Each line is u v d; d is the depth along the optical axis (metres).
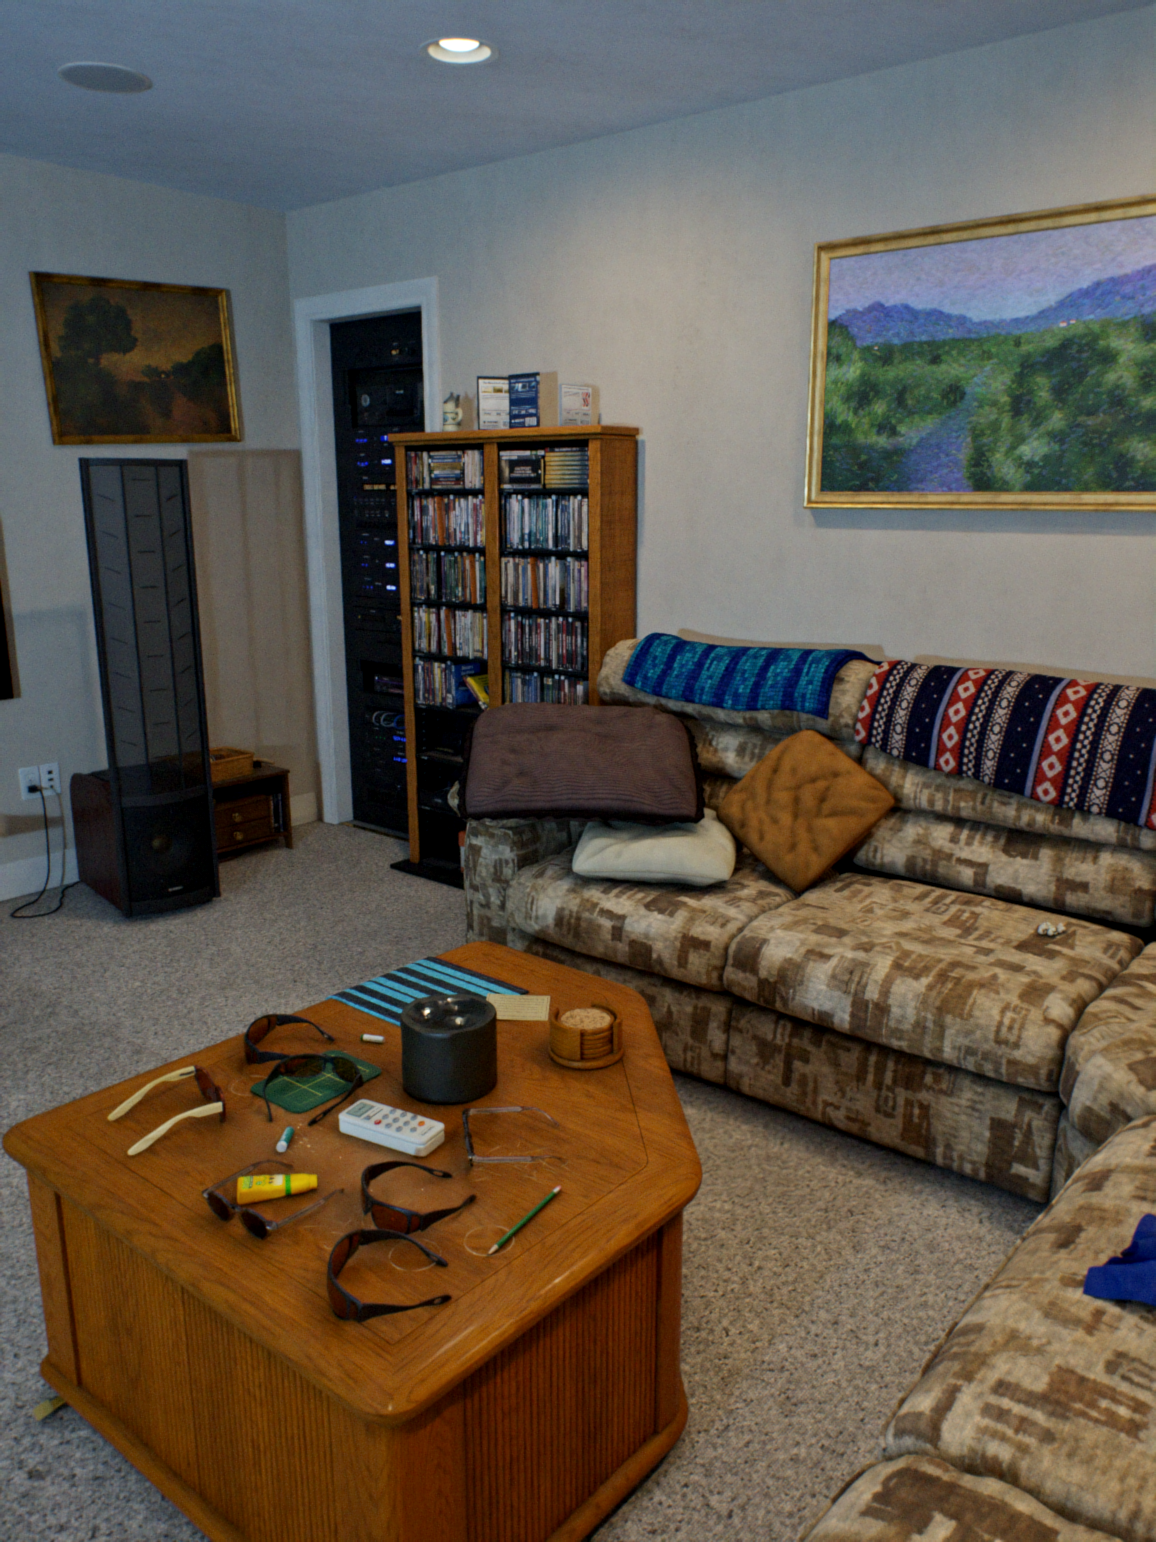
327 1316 1.379
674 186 3.530
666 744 3.138
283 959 3.657
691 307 3.567
